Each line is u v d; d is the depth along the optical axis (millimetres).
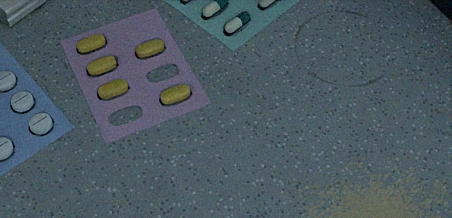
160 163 404
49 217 385
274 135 415
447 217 383
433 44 455
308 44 455
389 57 448
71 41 457
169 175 400
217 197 392
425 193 392
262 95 432
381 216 383
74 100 431
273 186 395
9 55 451
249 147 410
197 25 465
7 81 433
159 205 389
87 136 415
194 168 402
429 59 448
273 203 389
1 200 391
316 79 438
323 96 431
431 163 403
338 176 399
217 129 418
